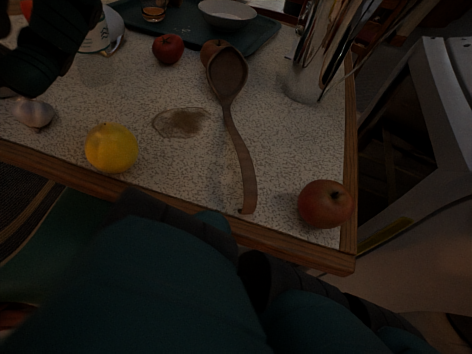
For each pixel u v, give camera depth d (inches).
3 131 13.89
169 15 25.40
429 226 17.02
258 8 46.80
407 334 2.54
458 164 13.28
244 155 13.16
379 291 29.57
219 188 14.23
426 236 18.05
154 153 14.83
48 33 7.74
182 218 2.14
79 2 7.84
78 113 15.62
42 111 13.44
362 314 2.76
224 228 5.97
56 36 7.81
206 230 2.20
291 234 13.37
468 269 20.01
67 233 21.26
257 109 18.68
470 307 25.56
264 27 26.98
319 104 20.36
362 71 88.40
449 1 123.68
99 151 11.17
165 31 21.74
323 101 20.71
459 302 25.50
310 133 18.16
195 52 21.73
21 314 19.01
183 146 15.51
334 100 21.09
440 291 24.89
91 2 7.85
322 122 19.11
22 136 13.91
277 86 20.77
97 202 23.45
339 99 21.33
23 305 20.71
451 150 14.09
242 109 18.39
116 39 20.20
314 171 16.17
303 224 13.83
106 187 13.05
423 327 40.39
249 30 25.82
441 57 20.66
